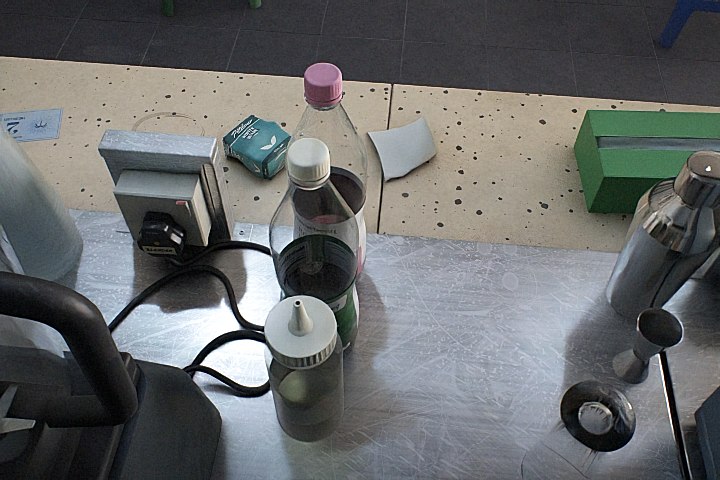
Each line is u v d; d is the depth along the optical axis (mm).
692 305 786
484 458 676
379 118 992
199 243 781
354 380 724
